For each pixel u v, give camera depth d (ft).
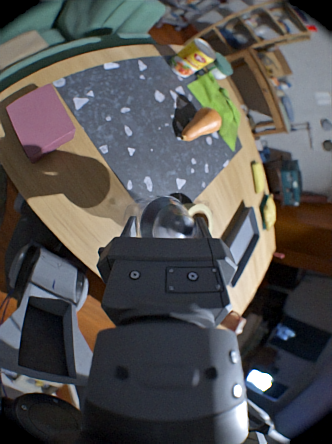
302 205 5.924
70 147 0.655
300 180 4.630
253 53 2.232
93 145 0.724
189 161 1.122
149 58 0.770
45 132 0.466
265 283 10.850
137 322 0.255
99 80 0.637
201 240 0.414
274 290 10.116
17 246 1.749
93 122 0.691
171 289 0.297
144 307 0.248
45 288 0.707
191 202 1.182
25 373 0.225
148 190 0.956
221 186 1.396
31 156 0.454
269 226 2.074
